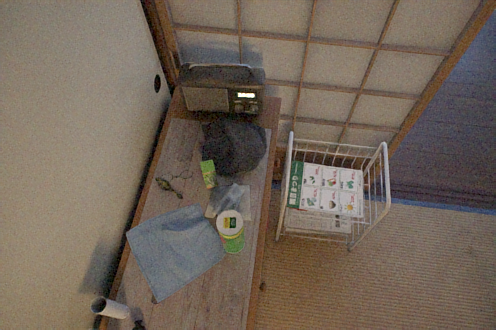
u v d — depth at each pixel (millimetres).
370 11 993
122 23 884
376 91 1265
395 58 1130
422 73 1172
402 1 954
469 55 2466
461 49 1033
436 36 1038
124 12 888
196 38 1164
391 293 1678
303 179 1543
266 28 1091
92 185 830
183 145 1156
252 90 1088
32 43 583
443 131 2144
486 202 1919
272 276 1710
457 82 2341
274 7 1022
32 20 577
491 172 2008
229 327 891
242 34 1095
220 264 968
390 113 1375
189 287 937
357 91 1264
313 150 1642
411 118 1341
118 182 968
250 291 934
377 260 1754
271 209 1881
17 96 564
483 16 931
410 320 1621
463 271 1733
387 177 1309
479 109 2232
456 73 2381
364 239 1806
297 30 1083
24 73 574
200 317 902
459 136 2129
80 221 796
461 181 1977
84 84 748
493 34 2576
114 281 945
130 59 953
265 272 1719
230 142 1112
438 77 1141
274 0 1001
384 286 1693
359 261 1751
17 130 573
